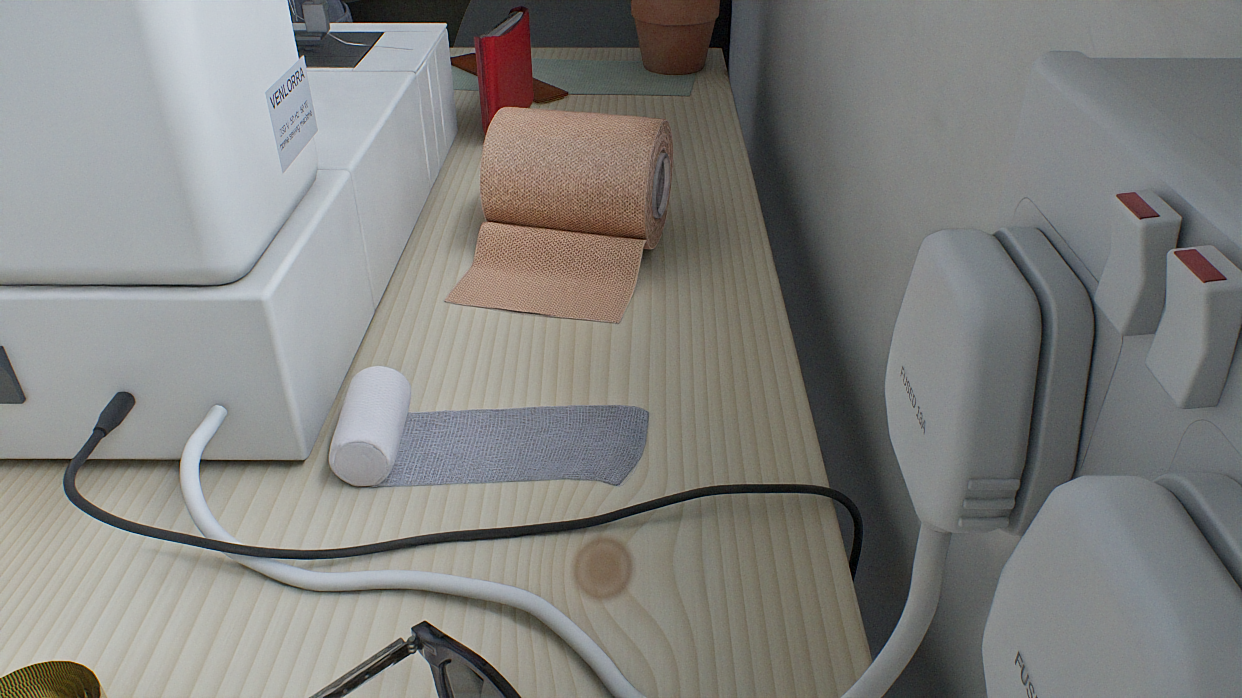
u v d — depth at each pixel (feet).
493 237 1.832
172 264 1.140
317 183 1.446
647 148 1.730
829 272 1.925
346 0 4.971
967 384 0.529
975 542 1.082
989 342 0.519
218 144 1.088
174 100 1.034
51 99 1.030
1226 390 0.403
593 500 1.274
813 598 1.130
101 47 0.999
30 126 1.047
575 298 1.721
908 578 1.351
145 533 1.109
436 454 1.353
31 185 1.086
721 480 1.308
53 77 1.017
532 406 1.451
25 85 1.022
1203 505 0.380
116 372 1.228
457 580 1.116
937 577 0.689
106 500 1.276
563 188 1.764
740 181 2.169
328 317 1.391
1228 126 0.495
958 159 1.146
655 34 2.755
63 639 1.081
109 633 1.088
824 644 1.073
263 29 1.205
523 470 1.323
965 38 1.123
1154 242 0.432
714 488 1.243
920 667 1.291
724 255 1.865
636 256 1.765
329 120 1.679
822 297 1.998
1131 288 0.452
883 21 1.504
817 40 2.068
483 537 1.209
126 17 0.981
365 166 1.574
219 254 1.139
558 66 2.904
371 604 1.124
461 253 1.874
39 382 1.238
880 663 0.752
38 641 1.079
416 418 1.424
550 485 1.300
